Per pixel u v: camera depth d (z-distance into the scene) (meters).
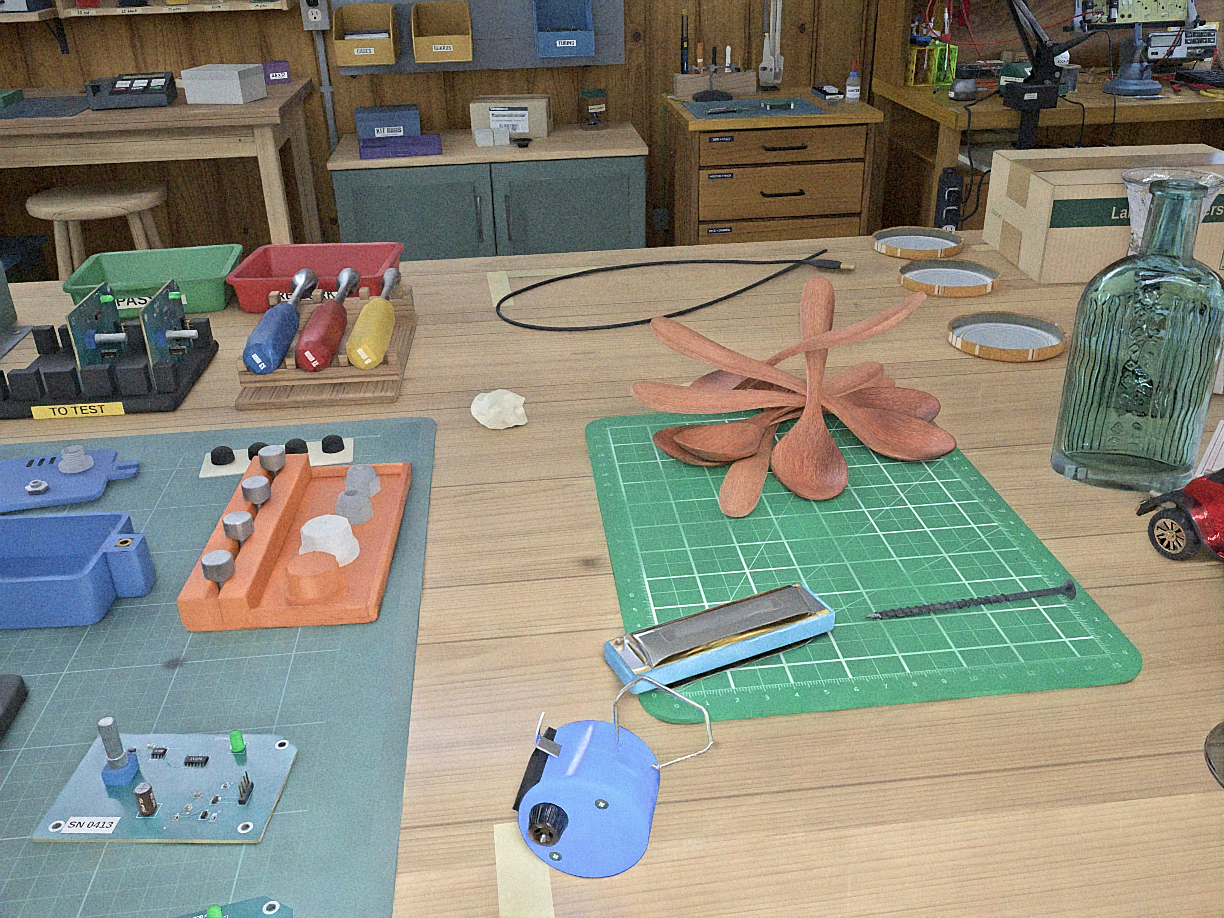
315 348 0.736
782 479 0.603
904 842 0.388
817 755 0.429
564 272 1.004
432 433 0.698
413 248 2.903
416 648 0.497
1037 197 0.933
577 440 0.688
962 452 0.659
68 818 0.403
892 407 0.694
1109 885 0.369
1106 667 0.467
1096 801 0.404
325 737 0.442
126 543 0.536
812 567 0.543
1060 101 2.596
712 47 3.137
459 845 0.392
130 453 0.684
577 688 0.469
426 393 0.763
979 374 0.766
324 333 0.747
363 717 0.453
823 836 0.392
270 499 0.585
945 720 0.445
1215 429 0.678
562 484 0.637
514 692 0.468
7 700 0.454
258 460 0.627
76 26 2.944
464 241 2.909
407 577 0.548
